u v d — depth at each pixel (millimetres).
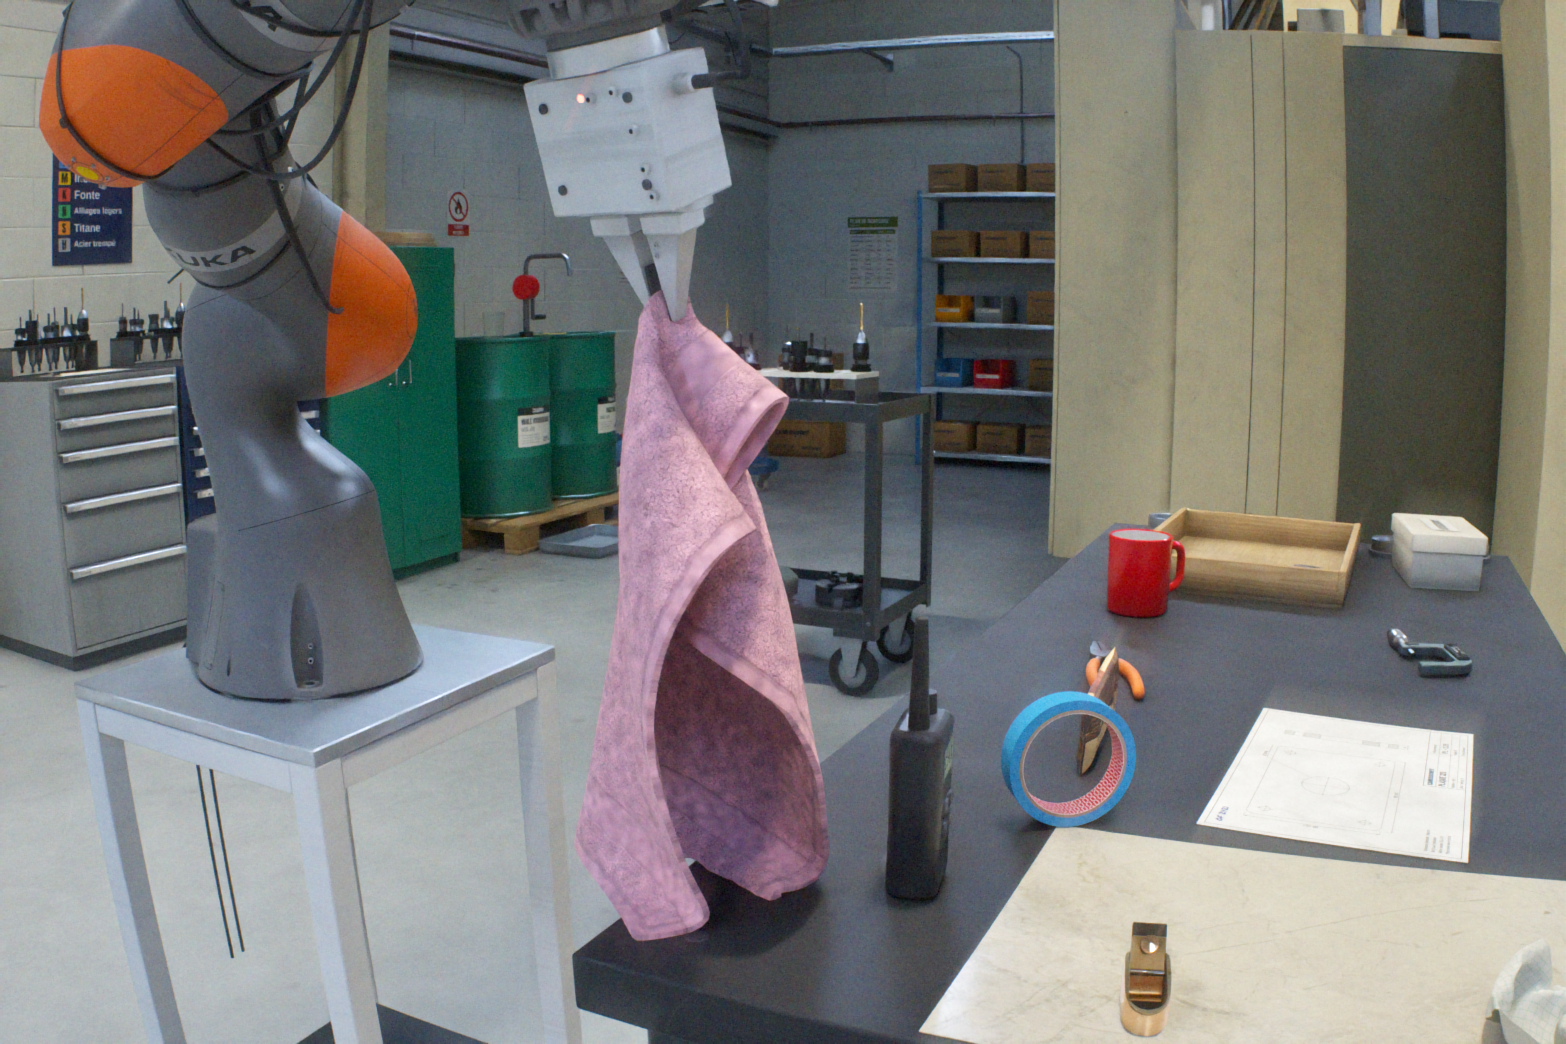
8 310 4074
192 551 1215
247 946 2166
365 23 579
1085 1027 617
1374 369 3743
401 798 2948
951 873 812
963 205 9184
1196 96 4651
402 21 5894
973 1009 641
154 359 4786
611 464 6779
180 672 1187
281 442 1134
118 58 663
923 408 3939
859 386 3678
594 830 813
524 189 7020
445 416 5513
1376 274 3686
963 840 864
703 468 650
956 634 4518
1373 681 1204
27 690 3597
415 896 2438
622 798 790
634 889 777
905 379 9622
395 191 6046
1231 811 895
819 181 9638
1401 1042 570
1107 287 5002
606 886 796
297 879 2471
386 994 2049
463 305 6649
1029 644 1368
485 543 6131
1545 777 915
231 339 1084
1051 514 5273
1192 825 876
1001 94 8902
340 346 1097
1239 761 997
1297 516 4775
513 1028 1973
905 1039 615
